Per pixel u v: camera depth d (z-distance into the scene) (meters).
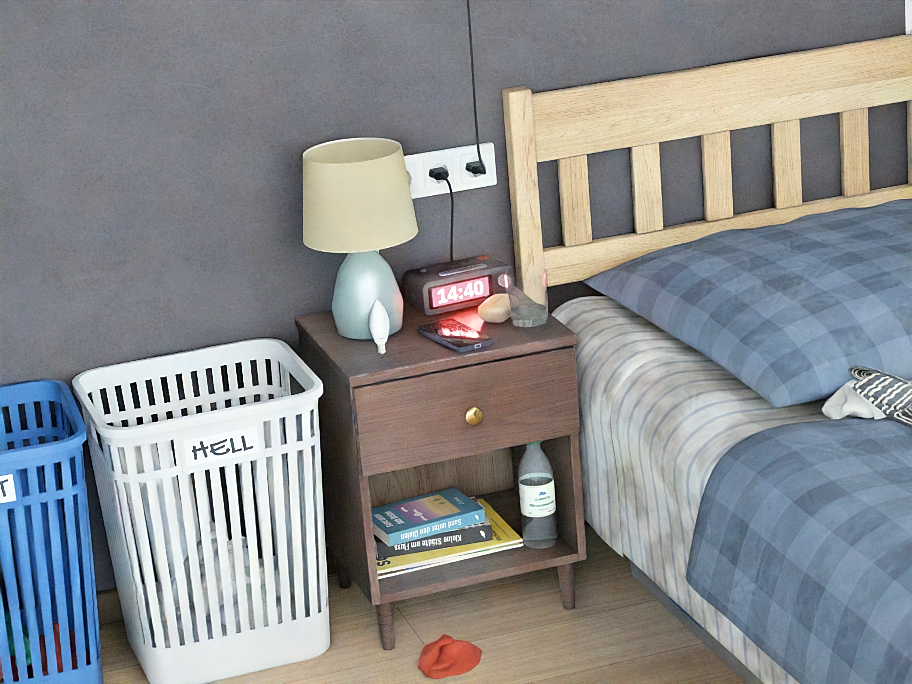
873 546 3.066
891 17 4.428
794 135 4.384
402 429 3.905
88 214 4.042
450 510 4.150
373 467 3.909
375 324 3.905
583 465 4.115
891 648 2.926
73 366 4.114
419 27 4.134
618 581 4.249
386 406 3.883
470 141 4.229
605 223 4.363
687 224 4.375
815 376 3.607
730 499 3.384
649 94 4.260
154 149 4.046
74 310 4.084
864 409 3.509
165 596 3.913
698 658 3.938
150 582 3.901
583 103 4.223
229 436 3.853
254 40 4.046
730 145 4.399
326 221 3.913
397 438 3.907
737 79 4.307
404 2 4.112
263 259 4.168
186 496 3.864
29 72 3.938
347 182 3.883
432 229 4.255
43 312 4.068
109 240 4.068
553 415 3.988
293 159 4.131
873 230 4.057
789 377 3.609
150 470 3.826
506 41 4.194
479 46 4.181
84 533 3.842
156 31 3.986
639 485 3.852
